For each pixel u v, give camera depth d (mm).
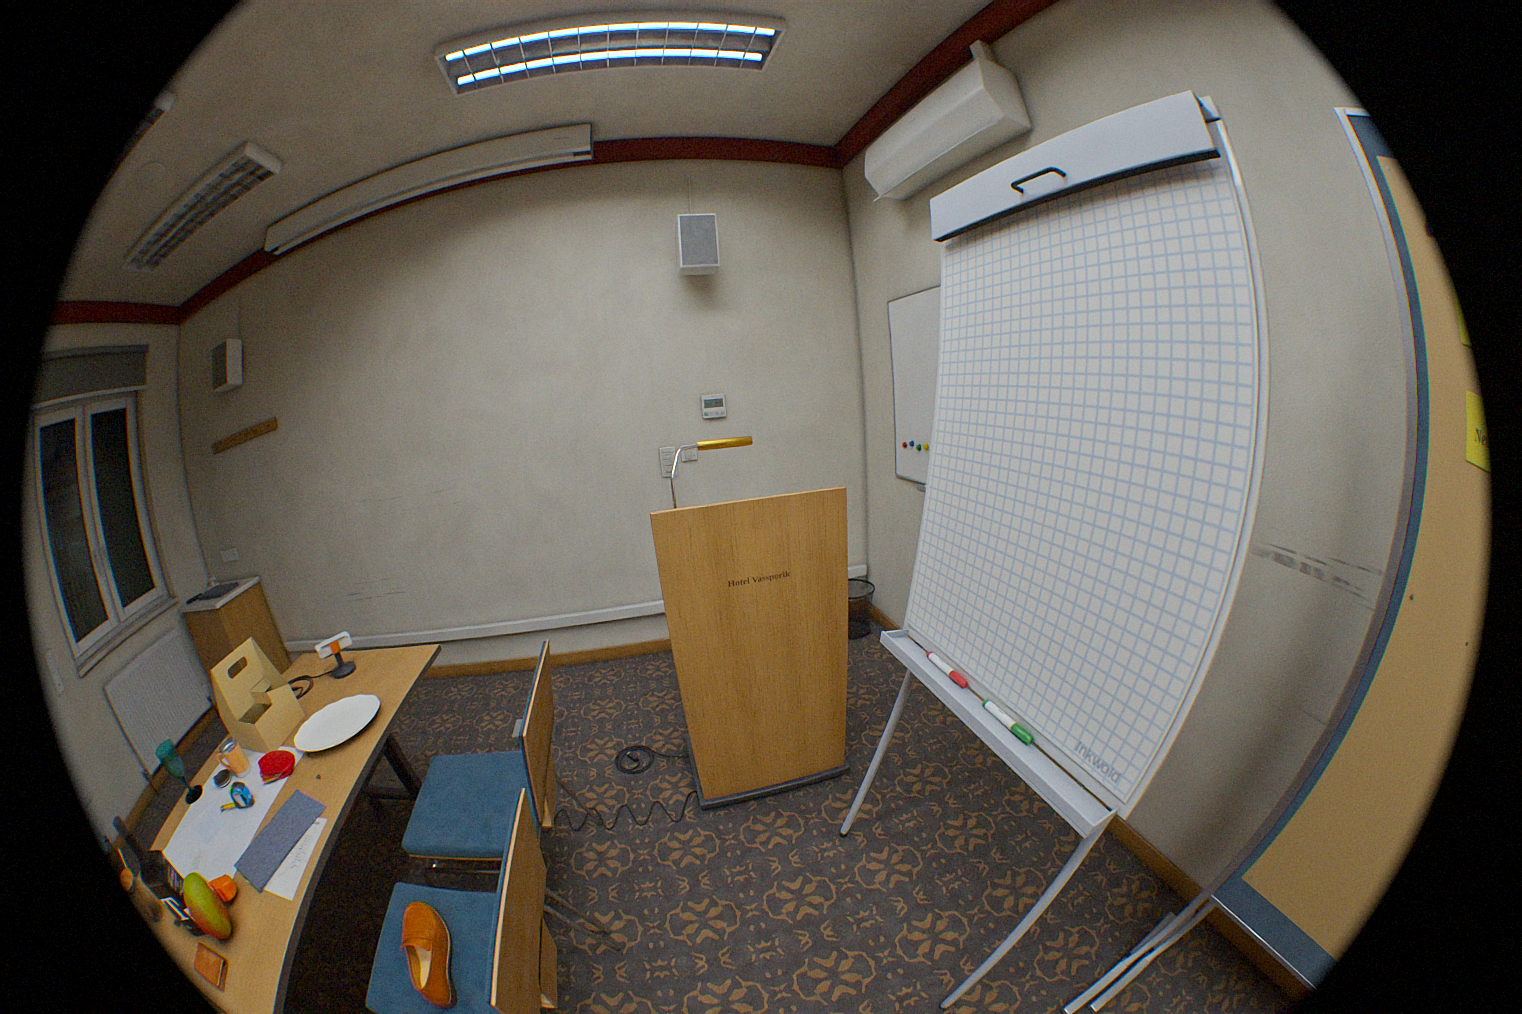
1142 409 447
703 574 1198
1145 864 763
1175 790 751
